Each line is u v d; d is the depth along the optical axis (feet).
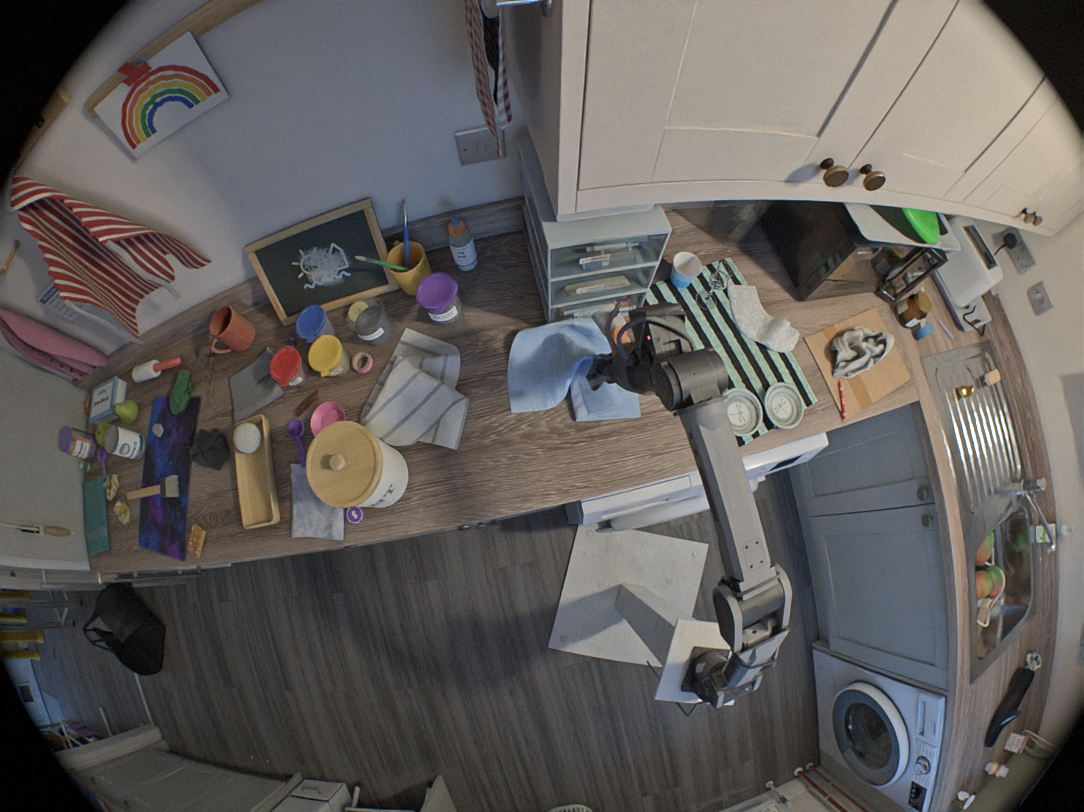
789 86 0.903
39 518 1.740
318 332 2.560
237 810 2.820
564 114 0.981
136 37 0.544
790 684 4.861
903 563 3.175
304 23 1.043
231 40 0.926
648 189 1.372
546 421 2.659
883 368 2.769
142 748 3.483
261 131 1.514
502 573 5.275
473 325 2.802
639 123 1.050
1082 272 1.452
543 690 4.912
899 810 2.378
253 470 2.546
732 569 1.455
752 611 1.407
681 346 1.661
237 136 1.462
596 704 4.865
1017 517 2.609
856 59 0.741
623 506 2.813
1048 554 2.224
